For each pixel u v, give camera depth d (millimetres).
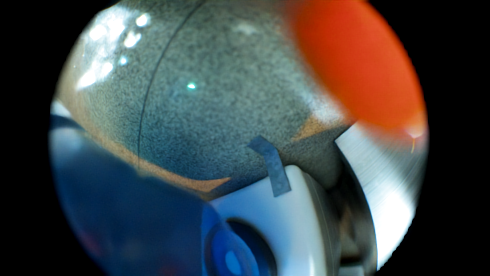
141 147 168
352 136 136
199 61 88
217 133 160
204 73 99
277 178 156
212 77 103
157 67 82
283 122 153
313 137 181
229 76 104
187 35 65
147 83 92
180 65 88
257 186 182
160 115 127
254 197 173
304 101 128
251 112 139
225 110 134
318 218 94
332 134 180
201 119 140
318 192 184
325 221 117
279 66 97
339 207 517
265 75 105
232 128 155
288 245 86
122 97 92
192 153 188
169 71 89
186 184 288
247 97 123
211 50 82
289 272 55
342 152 146
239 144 180
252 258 102
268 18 57
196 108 128
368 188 76
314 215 96
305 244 73
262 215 142
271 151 192
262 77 106
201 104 125
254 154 201
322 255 51
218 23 61
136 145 163
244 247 125
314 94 119
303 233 84
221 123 148
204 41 74
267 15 55
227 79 106
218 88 113
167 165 214
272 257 83
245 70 100
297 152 210
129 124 126
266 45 80
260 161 220
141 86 92
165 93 107
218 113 136
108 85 68
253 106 133
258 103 130
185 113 131
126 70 69
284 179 146
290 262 66
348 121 155
